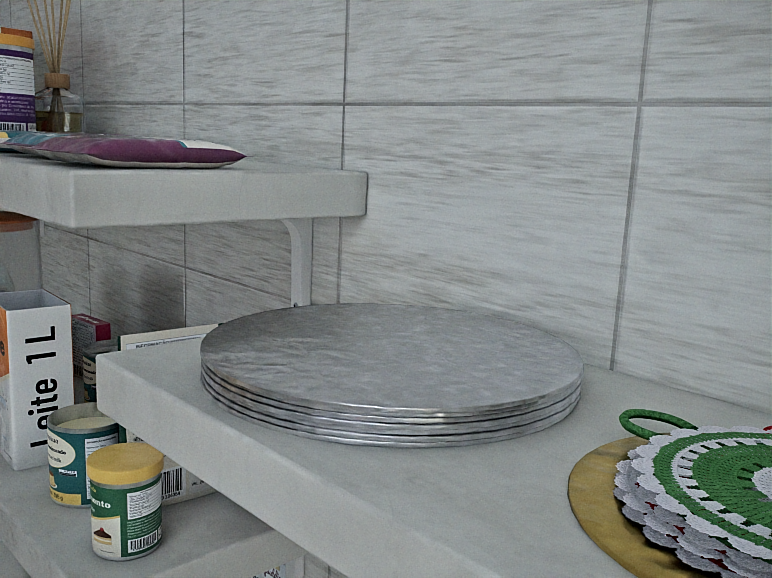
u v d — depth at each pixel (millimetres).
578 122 535
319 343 483
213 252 910
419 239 659
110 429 712
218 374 421
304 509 353
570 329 557
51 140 595
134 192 546
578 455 382
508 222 588
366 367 438
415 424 379
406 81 652
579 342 553
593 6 518
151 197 555
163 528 684
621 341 528
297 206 647
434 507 321
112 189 535
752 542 275
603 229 529
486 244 606
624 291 523
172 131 952
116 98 1055
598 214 531
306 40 743
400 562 308
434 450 380
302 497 353
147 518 634
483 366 450
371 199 699
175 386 457
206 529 686
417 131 648
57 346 788
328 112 730
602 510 319
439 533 300
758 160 451
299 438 388
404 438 380
